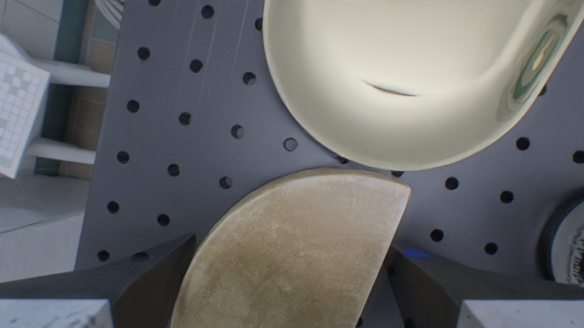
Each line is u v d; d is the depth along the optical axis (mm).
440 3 124
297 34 125
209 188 135
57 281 76
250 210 108
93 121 944
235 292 108
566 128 126
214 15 130
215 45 130
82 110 943
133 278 78
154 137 134
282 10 121
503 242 131
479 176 129
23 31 744
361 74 127
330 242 105
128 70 133
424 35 125
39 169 887
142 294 81
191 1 130
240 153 133
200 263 109
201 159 134
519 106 115
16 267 531
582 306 65
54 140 914
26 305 64
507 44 124
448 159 117
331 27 126
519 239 130
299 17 125
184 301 110
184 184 135
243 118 132
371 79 127
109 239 139
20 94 494
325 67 127
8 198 654
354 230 105
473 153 116
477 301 66
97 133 946
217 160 134
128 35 132
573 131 126
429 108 127
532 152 128
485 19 124
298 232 106
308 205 106
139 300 80
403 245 111
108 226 138
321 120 123
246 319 108
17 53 496
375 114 127
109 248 139
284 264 107
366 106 127
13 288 73
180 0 130
